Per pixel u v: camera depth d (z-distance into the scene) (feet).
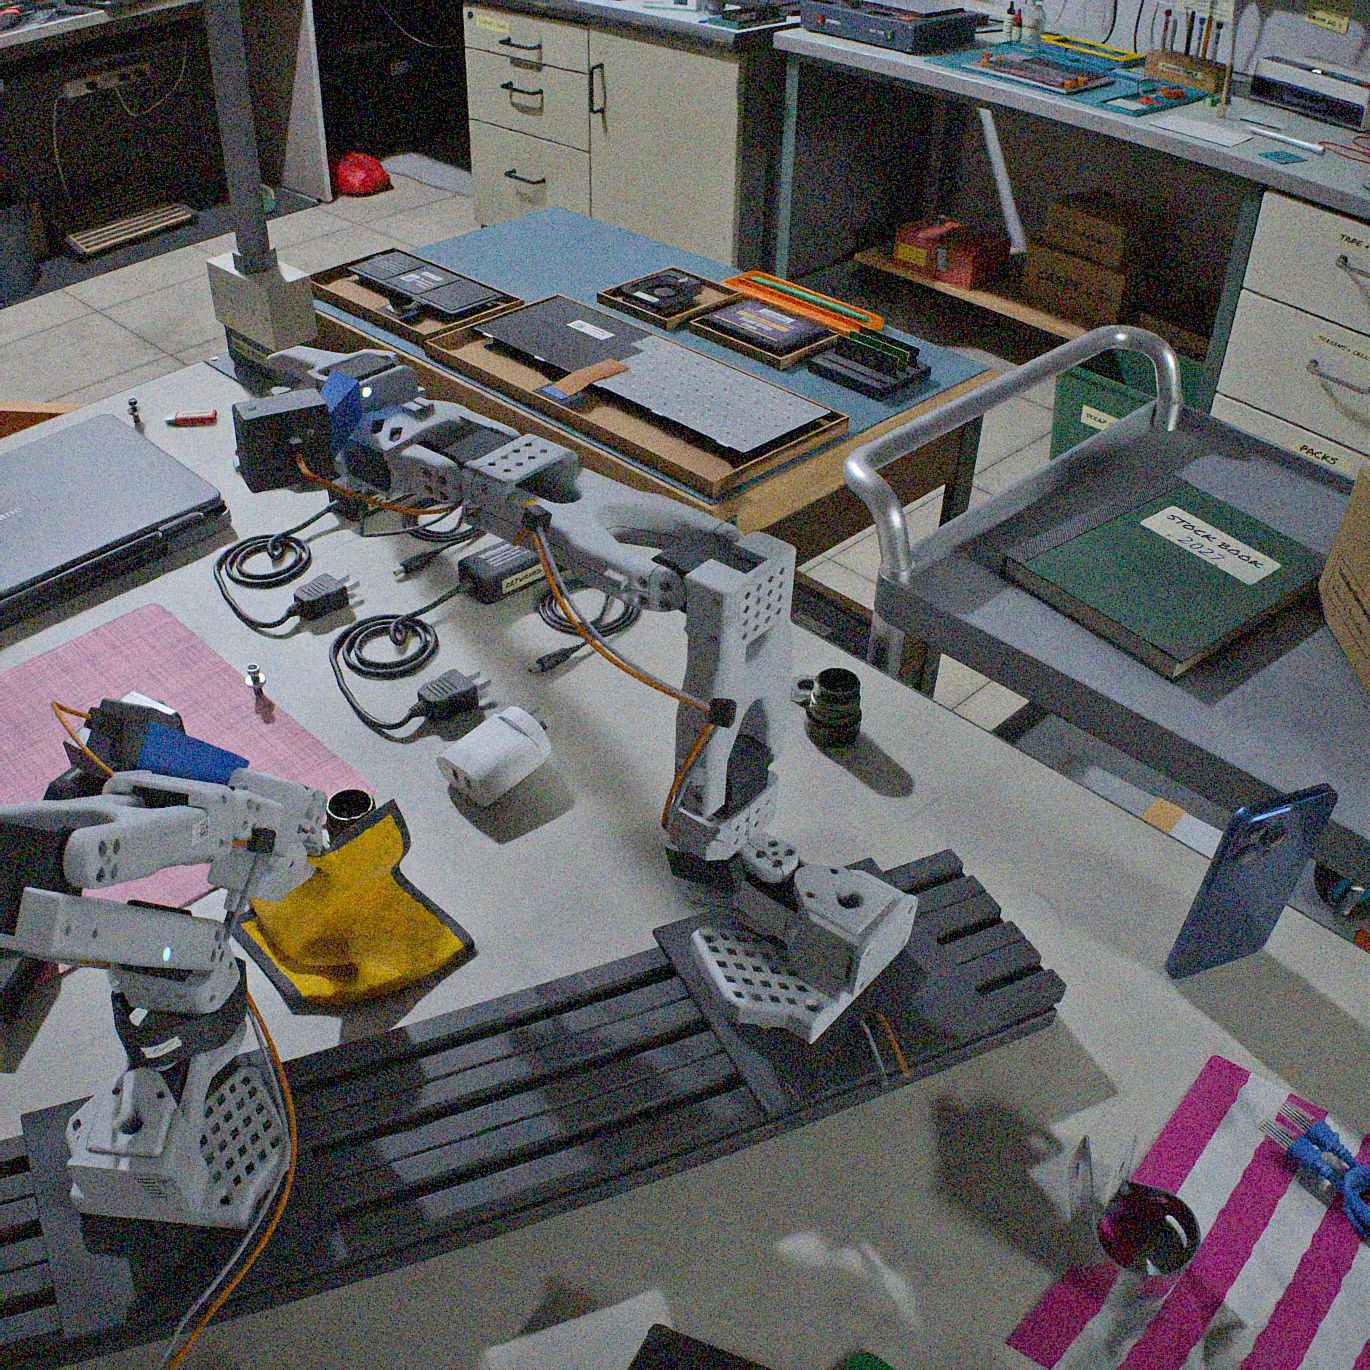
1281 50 8.061
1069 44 8.479
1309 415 7.130
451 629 3.398
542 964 2.584
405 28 14.130
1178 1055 2.402
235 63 3.803
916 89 8.008
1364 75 7.393
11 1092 2.310
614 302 4.497
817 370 4.131
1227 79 7.087
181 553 3.664
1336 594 3.171
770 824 2.880
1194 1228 1.993
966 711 6.868
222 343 10.216
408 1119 2.179
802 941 2.240
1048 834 2.854
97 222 11.887
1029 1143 2.266
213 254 11.708
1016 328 10.485
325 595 3.407
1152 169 9.230
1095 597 3.186
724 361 4.210
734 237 9.445
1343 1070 2.356
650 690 3.220
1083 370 8.219
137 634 3.368
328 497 3.806
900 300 10.848
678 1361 1.875
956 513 4.539
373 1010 2.491
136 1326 1.920
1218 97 7.652
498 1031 2.332
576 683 3.238
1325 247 6.576
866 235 10.489
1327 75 7.277
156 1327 1.924
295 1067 2.235
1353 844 2.590
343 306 4.524
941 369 4.195
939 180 10.443
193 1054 1.975
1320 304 6.760
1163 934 2.633
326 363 2.347
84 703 3.157
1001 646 3.065
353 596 3.506
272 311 4.213
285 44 11.836
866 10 8.159
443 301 4.426
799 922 2.235
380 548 3.678
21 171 11.850
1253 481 3.769
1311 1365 1.900
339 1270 2.019
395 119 13.723
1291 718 2.952
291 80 12.053
